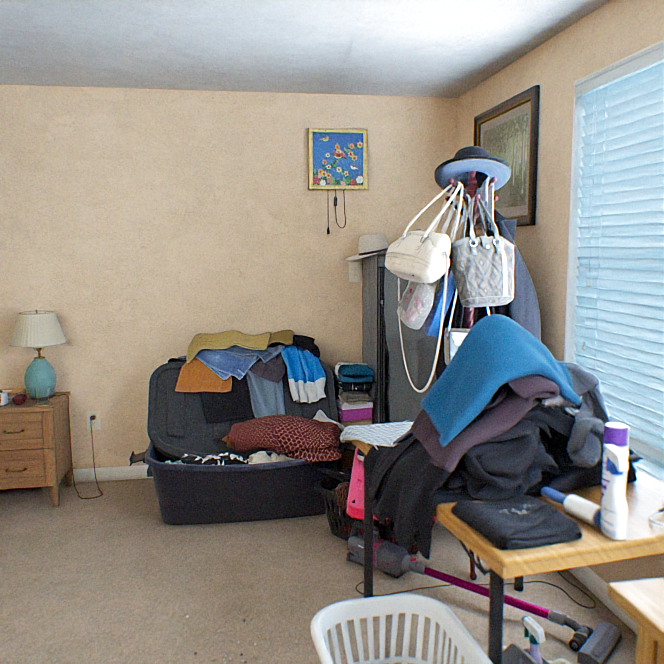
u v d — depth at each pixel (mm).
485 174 3068
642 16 2420
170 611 2716
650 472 2454
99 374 4173
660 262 2412
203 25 2874
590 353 2903
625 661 2369
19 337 3780
